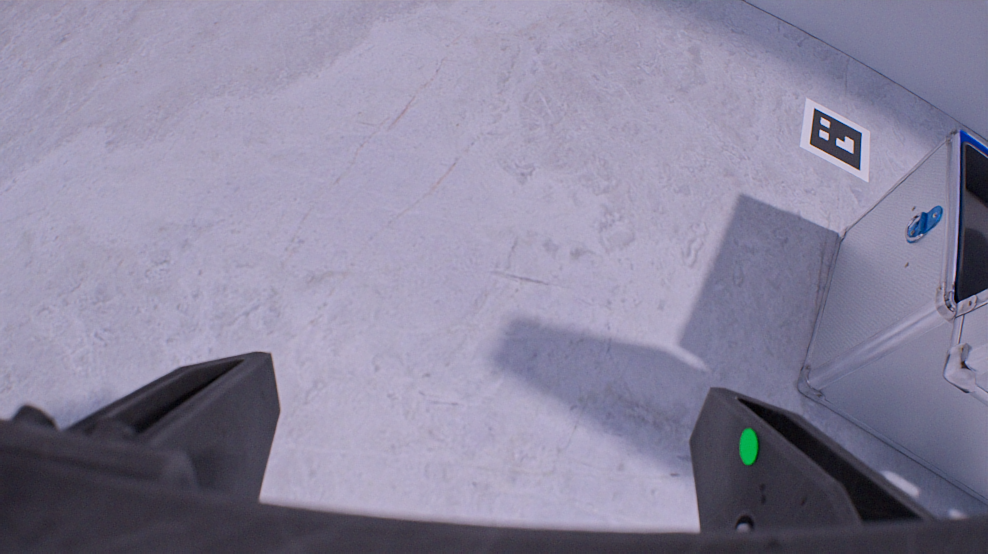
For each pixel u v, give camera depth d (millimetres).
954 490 449
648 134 589
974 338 275
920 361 366
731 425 90
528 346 461
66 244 442
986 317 272
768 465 77
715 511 92
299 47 581
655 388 459
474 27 630
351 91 561
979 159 405
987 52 613
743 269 526
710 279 515
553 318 475
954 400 374
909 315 355
